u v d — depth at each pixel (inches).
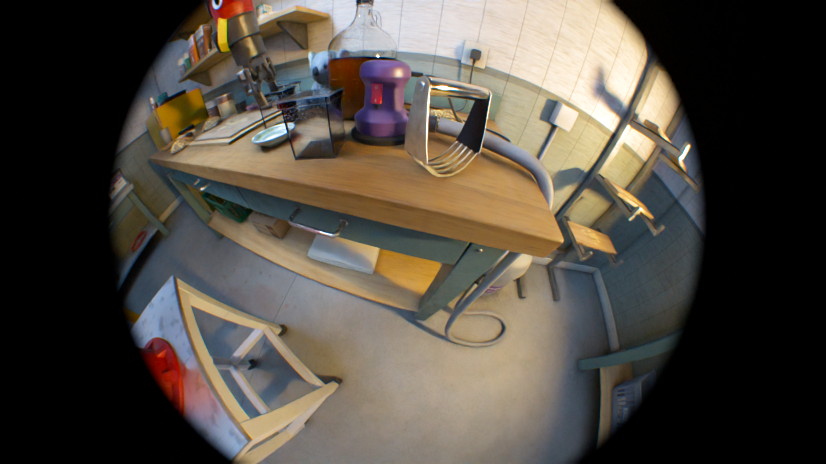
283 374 21.03
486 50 14.64
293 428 10.96
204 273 29.24
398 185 8.10
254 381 17.89
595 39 7.15
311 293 33.94
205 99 22.71
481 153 11.94
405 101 22.23
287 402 17.34
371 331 30.59
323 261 31.23
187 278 26.09
